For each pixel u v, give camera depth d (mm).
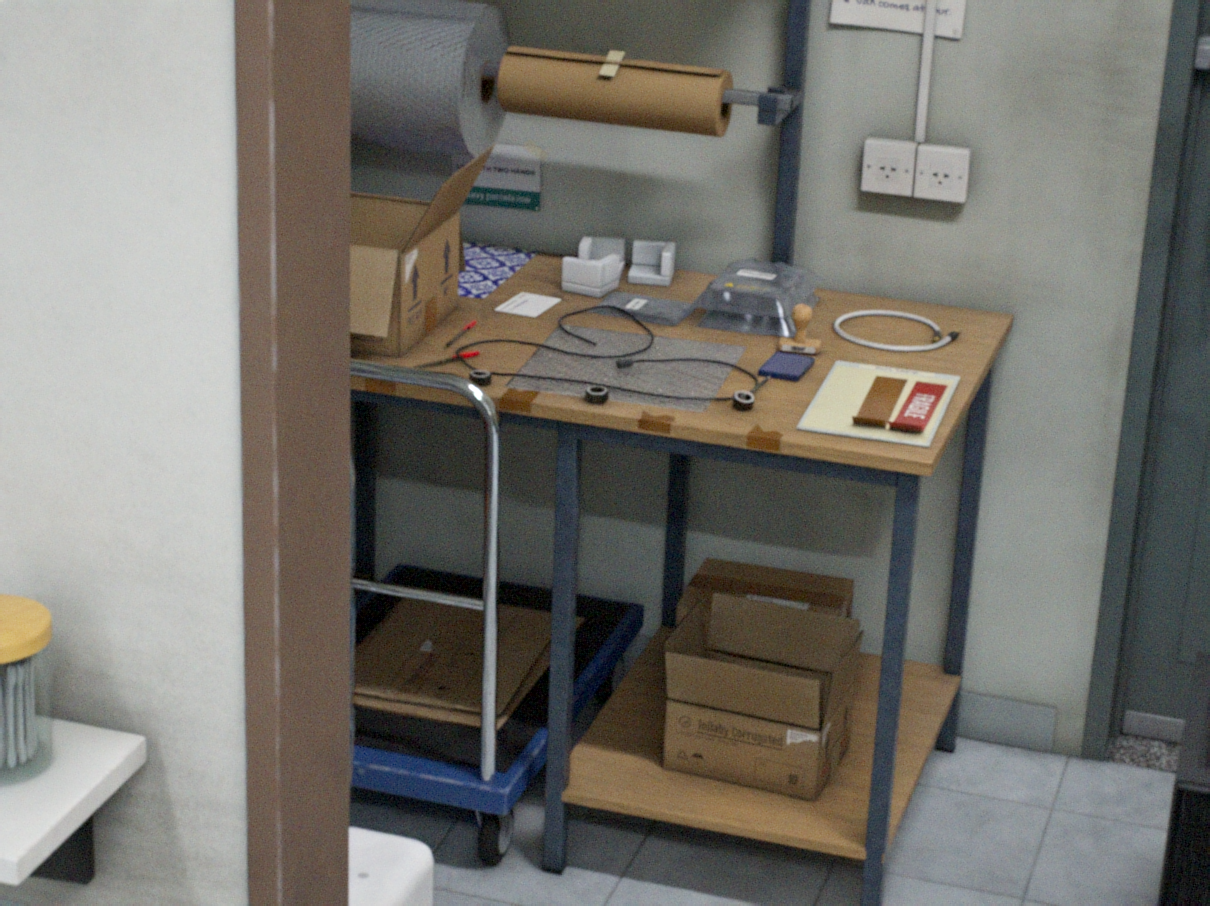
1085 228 4077
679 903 3910
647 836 4093
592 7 4201
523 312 4054
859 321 4083
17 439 1559
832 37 4096
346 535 1627
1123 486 4203
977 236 4136
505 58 4052
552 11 4225
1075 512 4248
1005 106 4049
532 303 4097
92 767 1551
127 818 1634
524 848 4043
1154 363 4119
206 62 1432
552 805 3932
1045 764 4369
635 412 3665
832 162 4168
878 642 4442
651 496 4478
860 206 4179
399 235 4050
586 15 4209
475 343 3904
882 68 4088
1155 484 4301
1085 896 3975
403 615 4395
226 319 1485
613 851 4045
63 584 1586
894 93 4097
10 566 1594
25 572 1592
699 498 4451
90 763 1556
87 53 1453
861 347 3966
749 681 3865
